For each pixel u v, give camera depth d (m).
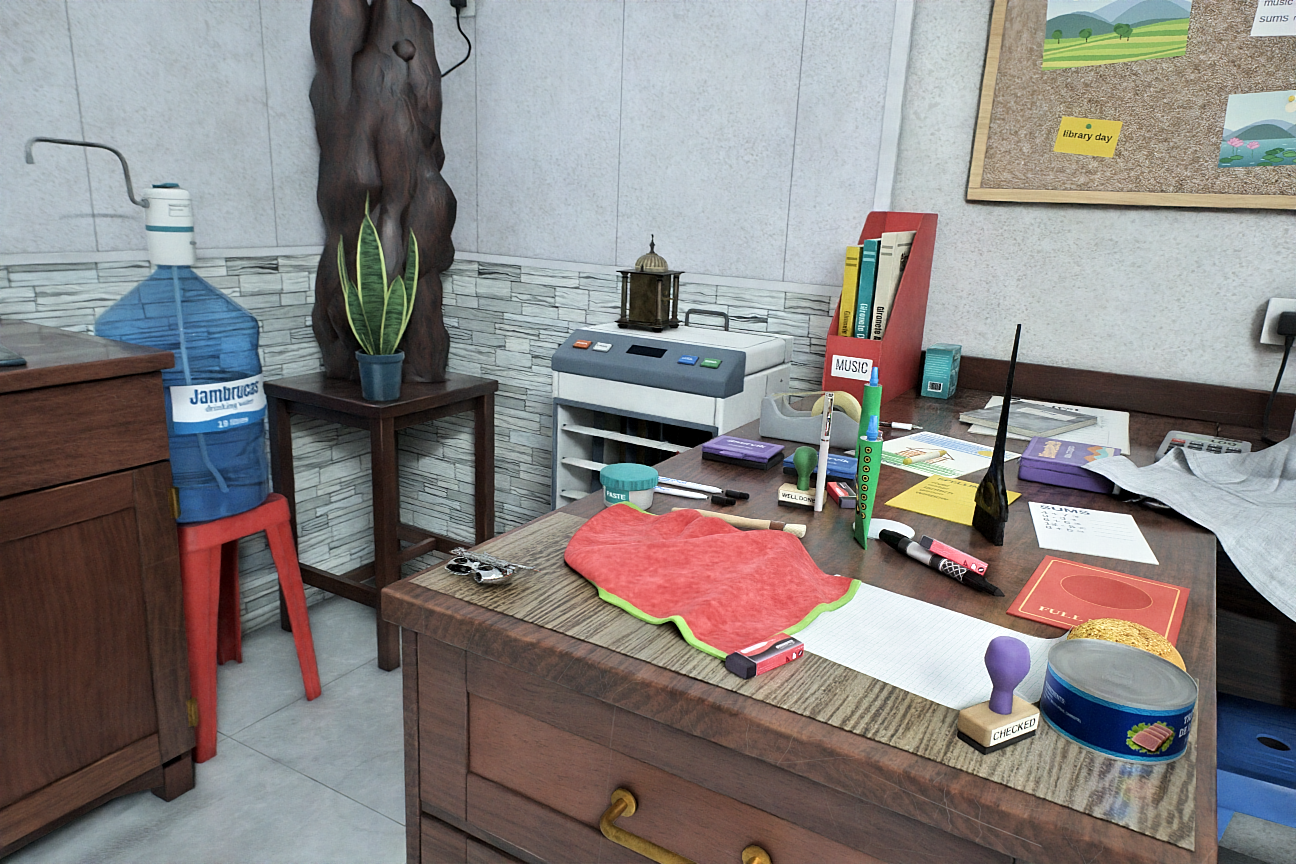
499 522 2.373
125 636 1.494
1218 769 1.178
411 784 0.828
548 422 2.222
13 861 1.493
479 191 2.191
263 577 2.242
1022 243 1.611
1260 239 1.440
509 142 2.117
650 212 1.965
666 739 0.667
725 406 1.551
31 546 1.348
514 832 0.770
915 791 0.550
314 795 1.664
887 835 0.589
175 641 1.564
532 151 2.090
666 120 1.902
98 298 1.801
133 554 1.481
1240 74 1.404
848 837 0.604
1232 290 1.471
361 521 2.485
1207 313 1.493
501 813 0.774
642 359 1.633
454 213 2.080
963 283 1.674
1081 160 1.531
